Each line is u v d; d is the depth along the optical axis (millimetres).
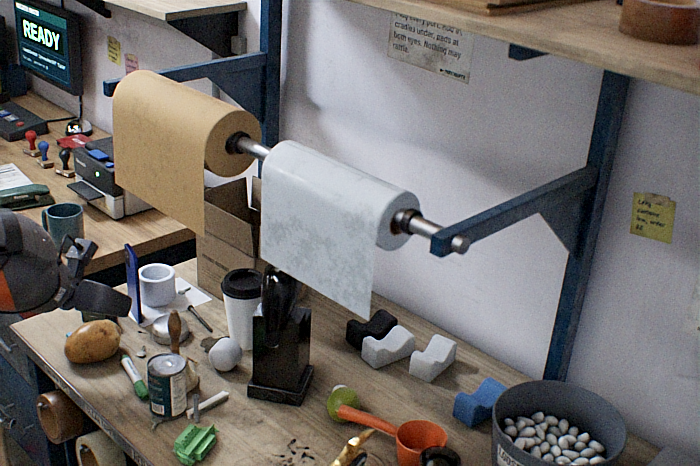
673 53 968
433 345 1655
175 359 1463
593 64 960
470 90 1553
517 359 1657
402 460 1368
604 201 1384
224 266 1781
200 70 1744
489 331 1691
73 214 1936
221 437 1430
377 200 1146
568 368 1570
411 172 1723
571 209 1332
